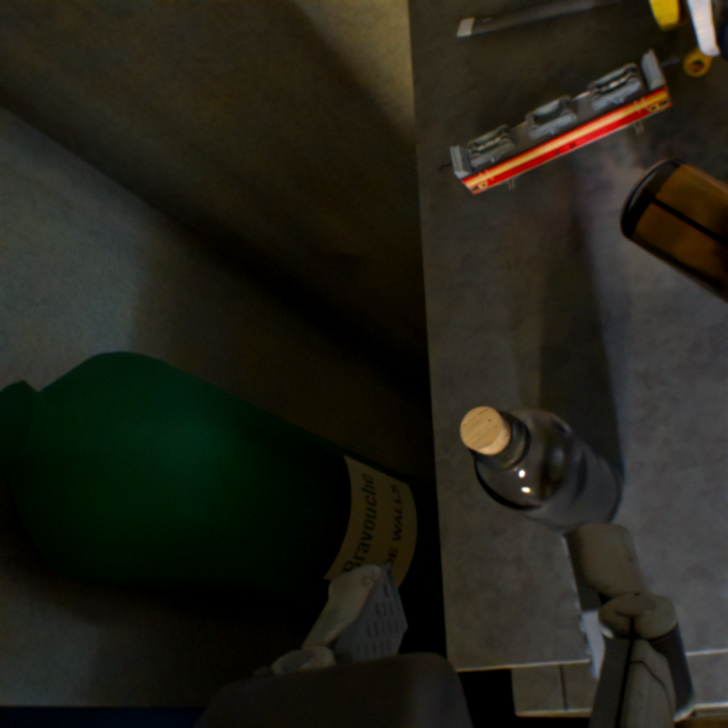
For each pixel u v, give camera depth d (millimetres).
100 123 705
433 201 448
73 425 502
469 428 267
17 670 569
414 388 1231
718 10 326
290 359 961
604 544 150
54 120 700
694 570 307
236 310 894
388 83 670
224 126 712
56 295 683
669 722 108
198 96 678
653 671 112
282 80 664
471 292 412
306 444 659
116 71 651
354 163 762
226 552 575
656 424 335
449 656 349
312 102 688
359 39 627
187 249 848
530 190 414
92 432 503
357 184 791
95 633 632
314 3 595
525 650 332
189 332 817
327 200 813
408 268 935
